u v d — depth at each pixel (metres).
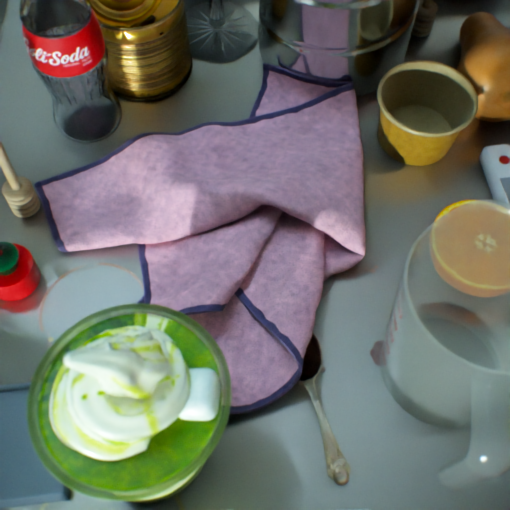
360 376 0.451
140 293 0.478
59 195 0.515
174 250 0.488
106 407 0.310
